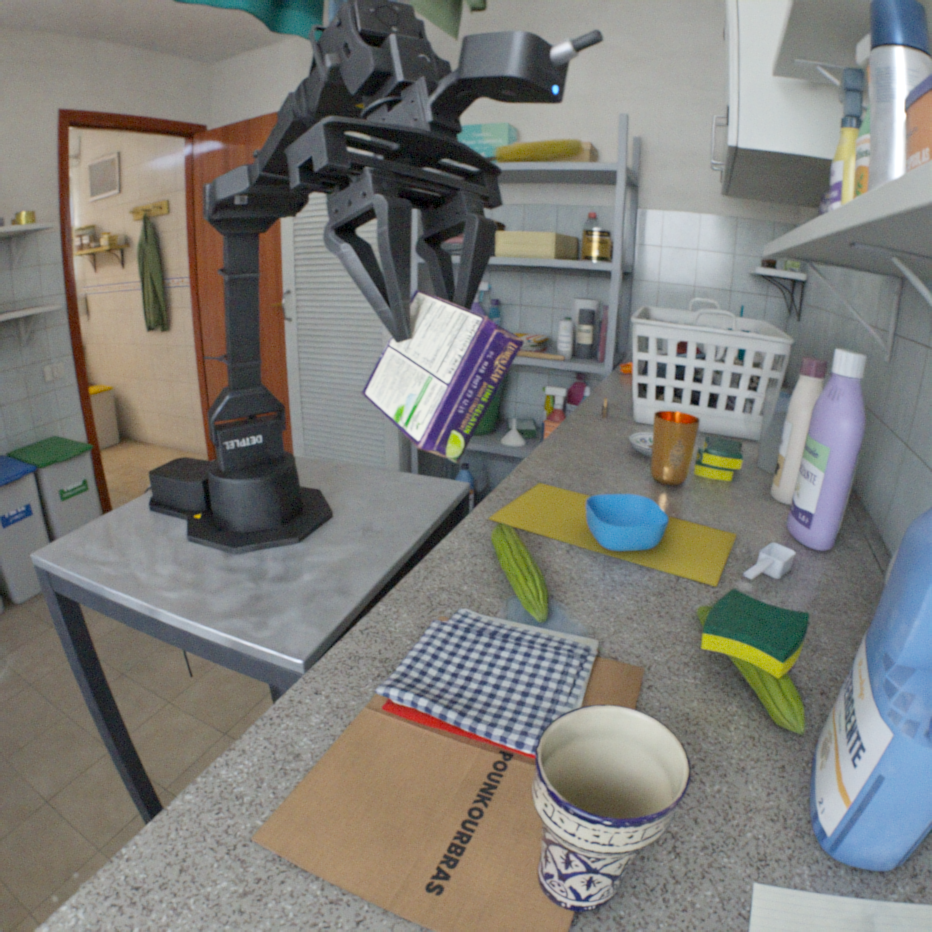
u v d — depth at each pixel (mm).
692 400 1243
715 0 1637
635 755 295
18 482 1889
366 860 318
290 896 292
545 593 584
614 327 1967
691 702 459
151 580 616
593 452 1071
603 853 237
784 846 314
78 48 1861
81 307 3684
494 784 380
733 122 922
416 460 2517
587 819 230
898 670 275
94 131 3131
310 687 475
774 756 393
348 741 415
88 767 1296
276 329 2862
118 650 1781
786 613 464
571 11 1878
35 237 2025
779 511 834
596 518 694
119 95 2172
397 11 288
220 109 2697
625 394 1540
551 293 2383
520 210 2300
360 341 2331
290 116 376
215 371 3178
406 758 402
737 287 2054
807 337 1560
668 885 300
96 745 1375
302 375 2524
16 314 1860
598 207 2166
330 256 2244
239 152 2579
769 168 1072
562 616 584
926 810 247
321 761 394
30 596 2005
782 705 413
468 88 263
